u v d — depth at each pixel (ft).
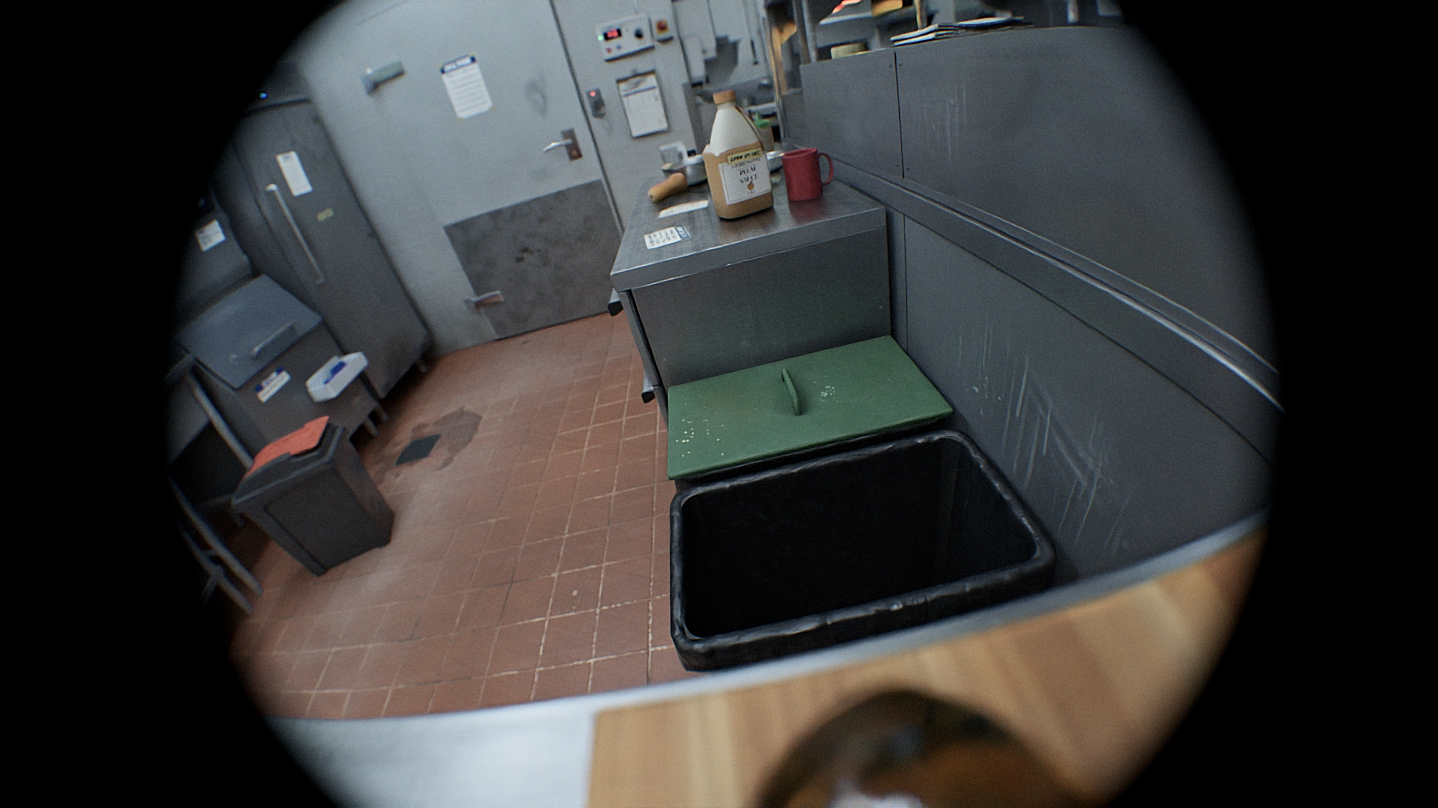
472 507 6.118
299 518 5.206
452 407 8.642
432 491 6.605
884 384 2.939
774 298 3.276
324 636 4.768
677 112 8.819
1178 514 1.287
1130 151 1.180
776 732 0.531
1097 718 0.452
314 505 5.230
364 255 8.600
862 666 0.573
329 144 8.337
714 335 3.388
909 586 3.164
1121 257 1.334
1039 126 1.528
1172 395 1.242
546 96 8.348
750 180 3.376
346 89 7.864
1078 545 1.856
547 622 4.456
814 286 3.256
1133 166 1.187
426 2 7.229
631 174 9.347
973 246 2.149
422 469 7.142
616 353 8.928
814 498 2.682
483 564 5.242
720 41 14.073
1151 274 1.234
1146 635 0.503
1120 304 1.352
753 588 3.030
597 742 0.560
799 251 3.120
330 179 7.912
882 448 2.562
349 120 8.171
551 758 0.676
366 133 8.349
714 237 3.236
